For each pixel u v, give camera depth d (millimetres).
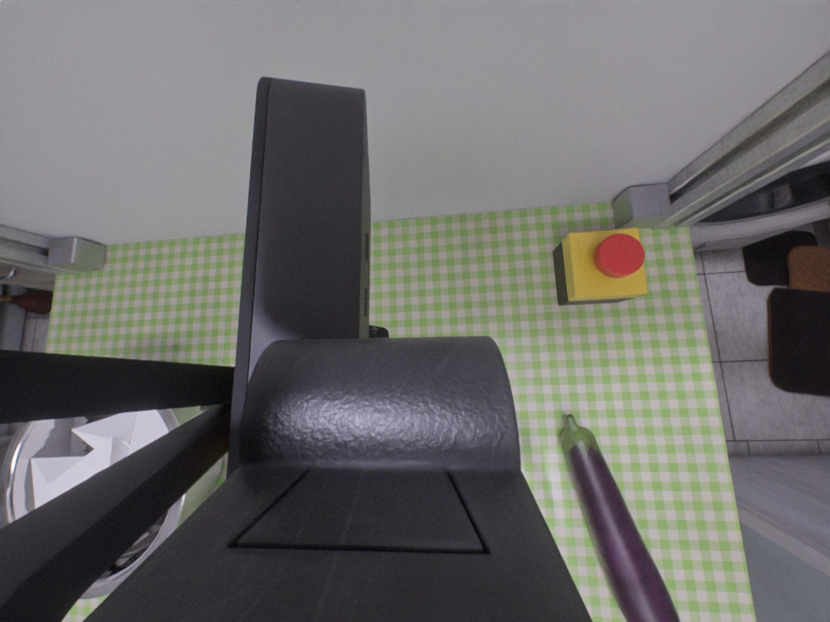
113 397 51
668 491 307
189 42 160
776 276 993
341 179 78
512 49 171
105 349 403
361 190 79
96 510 51
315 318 72
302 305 72
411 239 375
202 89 188
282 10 147
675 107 217
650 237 343
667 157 275
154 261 413
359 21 153
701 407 314
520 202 348
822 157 446
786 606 569
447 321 356
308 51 167
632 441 317
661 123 232
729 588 290
